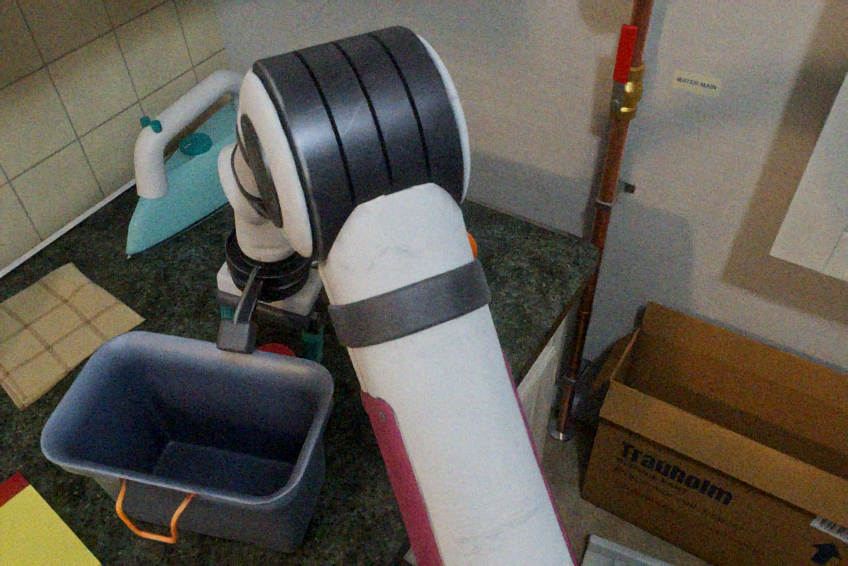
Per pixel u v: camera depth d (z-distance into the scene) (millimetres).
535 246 881
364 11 1311
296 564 619
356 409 727
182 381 633
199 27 997
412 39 237
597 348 1589
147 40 934
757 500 1301
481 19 1226
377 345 236
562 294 834
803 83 1001
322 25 1228
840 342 1230
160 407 670
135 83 943
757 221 1174
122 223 946
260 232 540
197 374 622
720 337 1304
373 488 666
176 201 897
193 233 926
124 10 889
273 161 226
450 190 243
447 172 238
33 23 800
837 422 1274
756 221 1175
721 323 1350
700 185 1191
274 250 555
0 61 785
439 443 236
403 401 237
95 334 806
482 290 243
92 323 819
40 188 884
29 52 809
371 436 704
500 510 239
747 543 1398
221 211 947
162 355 621
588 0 1099
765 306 1270
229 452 694
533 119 1297
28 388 757
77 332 811
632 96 1071
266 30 1120
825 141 863
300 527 607
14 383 763
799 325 1255
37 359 785
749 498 1309
